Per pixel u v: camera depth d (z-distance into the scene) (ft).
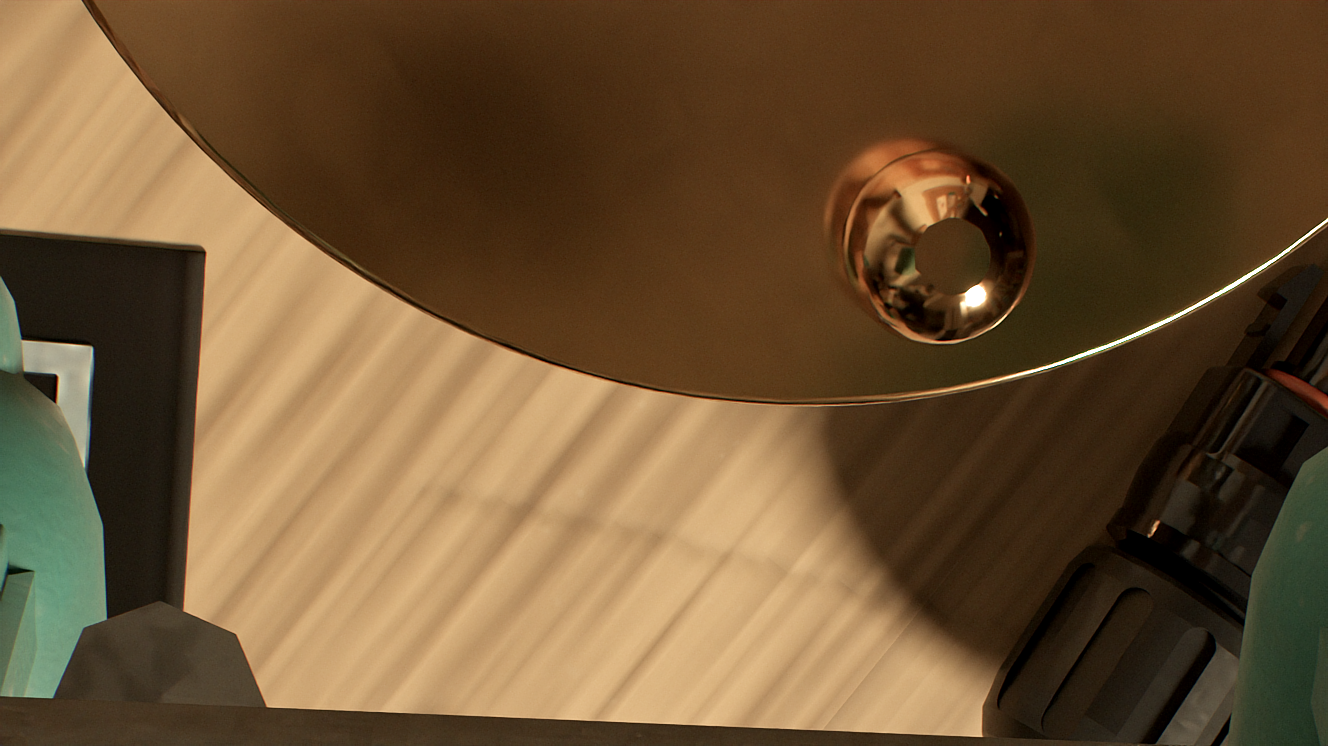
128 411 1.000
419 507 1.014
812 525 1.025
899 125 0.525
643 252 0.526
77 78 0.981
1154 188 0.531
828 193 0.527
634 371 0.529
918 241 0.505
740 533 1.024
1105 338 0.535
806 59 0.522
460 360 1.007
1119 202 0.531
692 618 1.028
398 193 0.521
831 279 0.529
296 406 1.005
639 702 1.032
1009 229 0.508
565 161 0.522
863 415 1.020
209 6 0.513
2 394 0.382
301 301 0.999
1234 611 0.982
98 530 0.395
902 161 0.513
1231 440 0.980
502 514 1.017
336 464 1.009
